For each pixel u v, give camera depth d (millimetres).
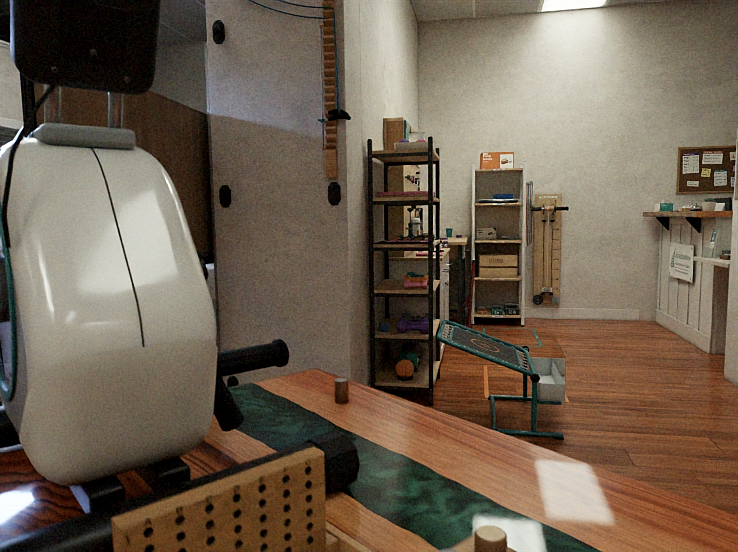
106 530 483
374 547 544
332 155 2647
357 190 2913
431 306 3104
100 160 571
